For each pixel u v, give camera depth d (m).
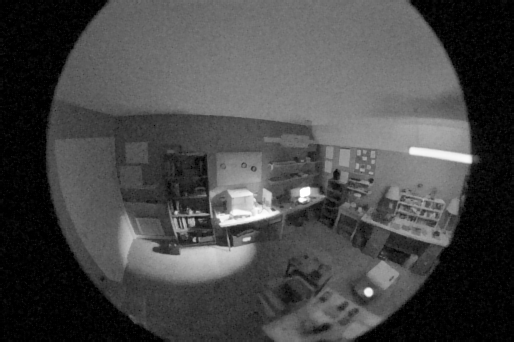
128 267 0.720
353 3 0.117
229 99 1.272
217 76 0.734
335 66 0.506
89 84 0.251
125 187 1.370
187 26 0.266
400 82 0.375
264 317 0.597
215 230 2.355
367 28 0.187
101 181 0.920
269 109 1.702
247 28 0.327
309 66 0.566
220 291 1.023
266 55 0.511
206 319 0.481
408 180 1.251
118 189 1.352
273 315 0.417
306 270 0.905
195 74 0.669
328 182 2.789
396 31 0.113
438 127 0.528
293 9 0.219
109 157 1.216
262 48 0.456
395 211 1.333
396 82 0.399
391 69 0.325
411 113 0.688
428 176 0.836
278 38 0.379
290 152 3.030
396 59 0.241
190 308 0.585
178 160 1.950
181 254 1.590
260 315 0.622
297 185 3.249
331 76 0.622
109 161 1.210
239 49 0.463
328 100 1.073
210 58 0.517
